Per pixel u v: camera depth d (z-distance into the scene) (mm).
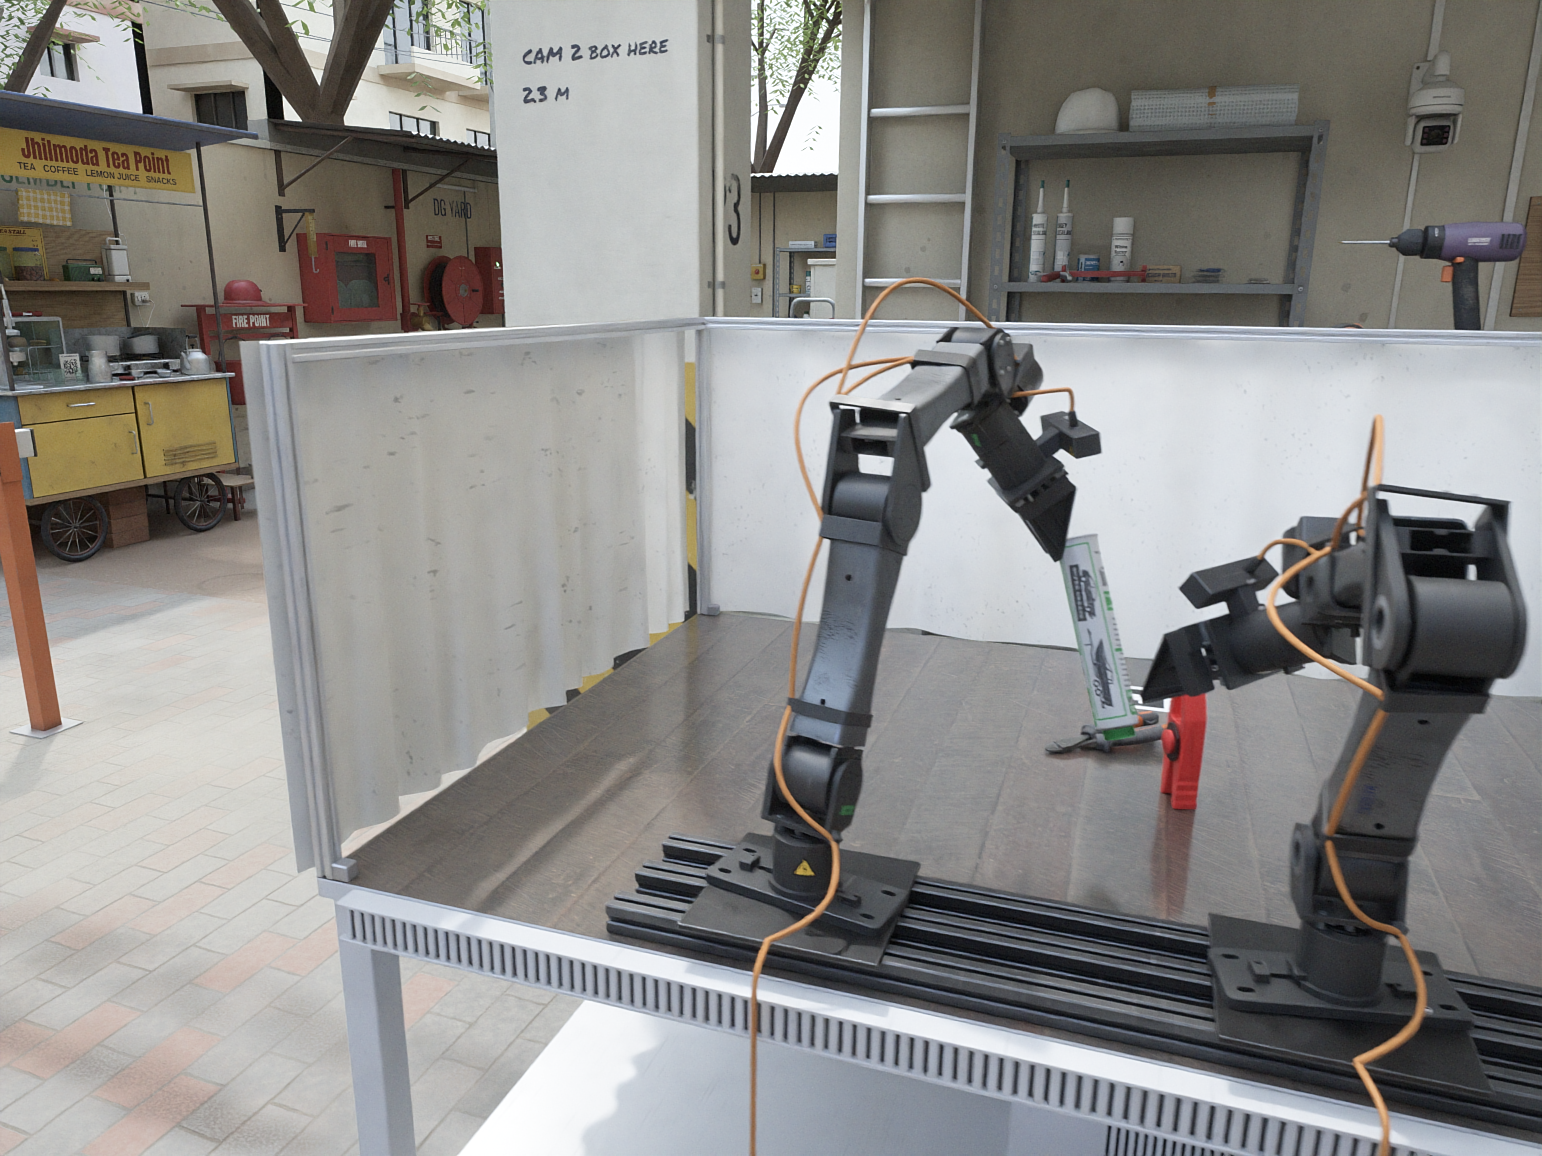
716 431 2045
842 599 1051
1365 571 778
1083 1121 1274
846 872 1110
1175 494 1806
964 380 1120
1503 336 1573
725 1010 991
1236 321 3585
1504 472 1646
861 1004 968
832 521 1045
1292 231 3453
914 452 1039
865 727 1057
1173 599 1852
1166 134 3164
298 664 1100
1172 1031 899
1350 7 3277
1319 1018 893
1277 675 1799
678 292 2181
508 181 2255
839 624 1052
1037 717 1614
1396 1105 849
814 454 1990
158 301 6641
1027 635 1947
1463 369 1638
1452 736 779
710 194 2170
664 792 1364
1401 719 775
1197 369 1754
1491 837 1269
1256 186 3474
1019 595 1933
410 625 1303
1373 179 3359
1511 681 1711
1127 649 1880
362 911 1110
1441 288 3364
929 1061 933
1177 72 3476
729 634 1986
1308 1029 880
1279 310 3533
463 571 1390
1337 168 3385
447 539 1353
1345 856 885
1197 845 1245
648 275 2195
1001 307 3835
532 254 2275
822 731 1033
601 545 1737
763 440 2034
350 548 1197
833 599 1056
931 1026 940
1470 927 1089
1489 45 3181
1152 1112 876
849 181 3917
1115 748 1507
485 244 9609
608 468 1726
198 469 6034
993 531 1912
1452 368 1644
